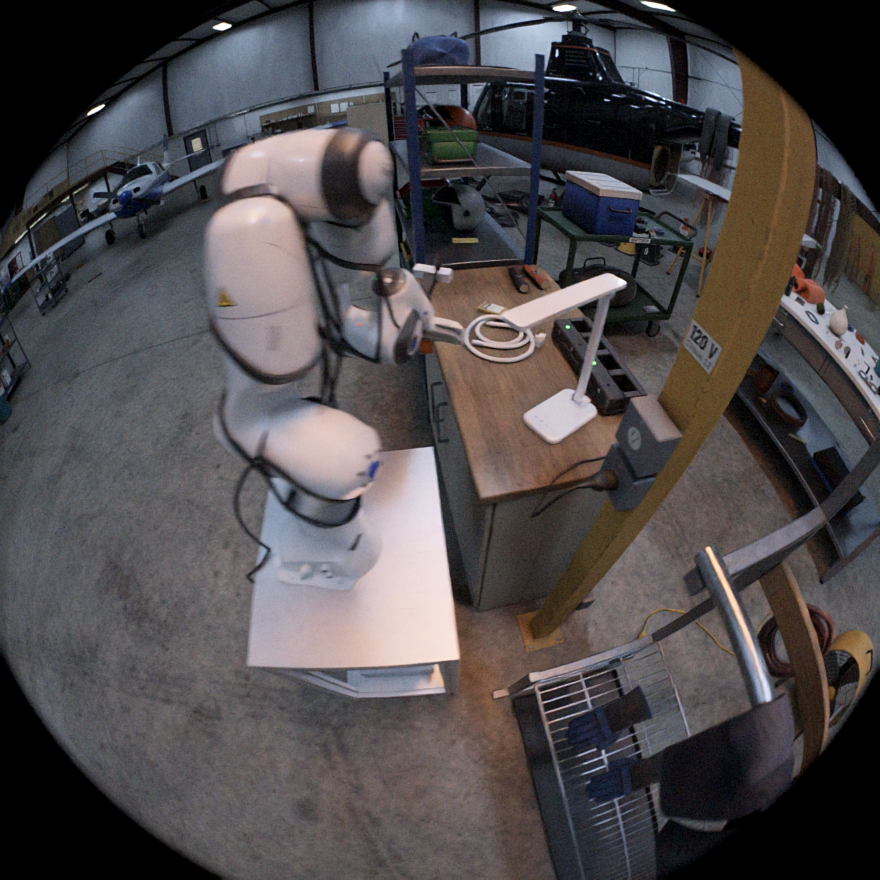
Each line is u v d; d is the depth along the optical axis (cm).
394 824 94.2
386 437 213.4
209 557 166.3
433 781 106.5
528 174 126.3
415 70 90.6
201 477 198.1
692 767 30.2
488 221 188.3
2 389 263.3
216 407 235.6
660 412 49.5
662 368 248.1
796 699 99.9
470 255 157.1
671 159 358.6
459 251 160.3
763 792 15.7
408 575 71.3
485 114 483.0
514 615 148.8
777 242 25.9
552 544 109.0
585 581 90.0
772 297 31.3
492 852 84.7
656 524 171.8
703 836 21.7
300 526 59.6
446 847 87.2
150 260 480.9
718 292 35.3
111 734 97.3
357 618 65.8
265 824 87.7
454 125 143.7
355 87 1020.1
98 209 908.2
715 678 120.1
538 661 135.8
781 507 170.2
